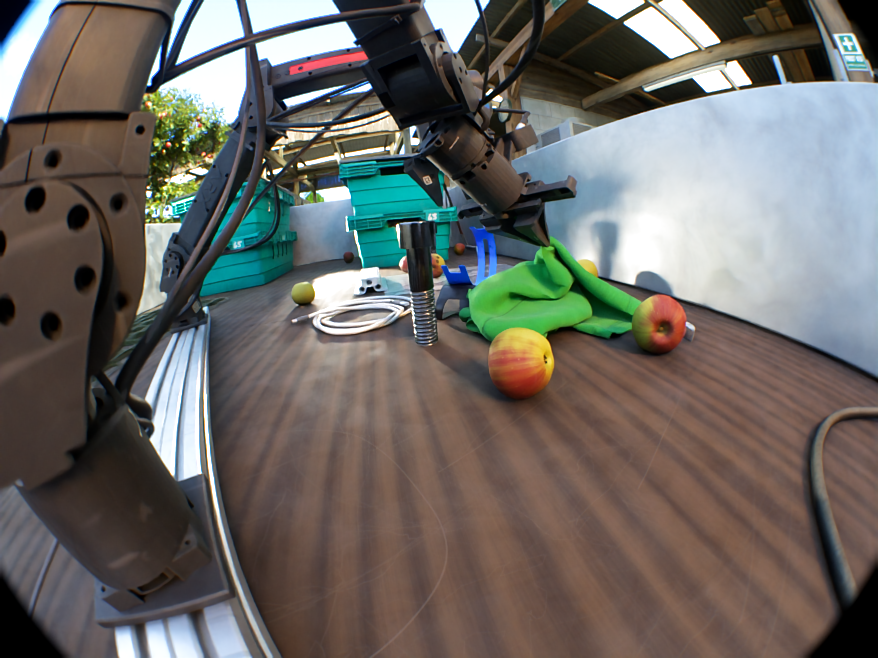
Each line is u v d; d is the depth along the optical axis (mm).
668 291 411
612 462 132
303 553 94
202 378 219
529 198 287
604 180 515
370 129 4285
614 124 436
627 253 499
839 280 100
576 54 2680
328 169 6703
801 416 89
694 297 356
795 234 160
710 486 90
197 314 376
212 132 2660
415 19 141
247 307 609
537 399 207
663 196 381
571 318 303
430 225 287
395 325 403
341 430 188
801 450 67
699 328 280
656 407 168
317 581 80
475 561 92
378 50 163
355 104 336
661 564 65
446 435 179
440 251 1065
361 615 67
